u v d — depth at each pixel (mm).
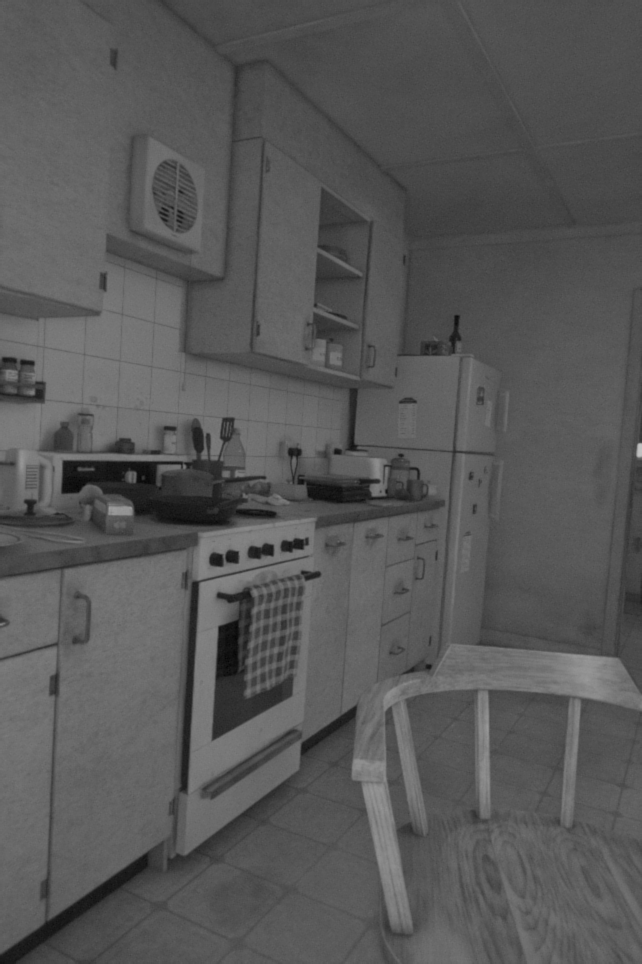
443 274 4327
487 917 1058
